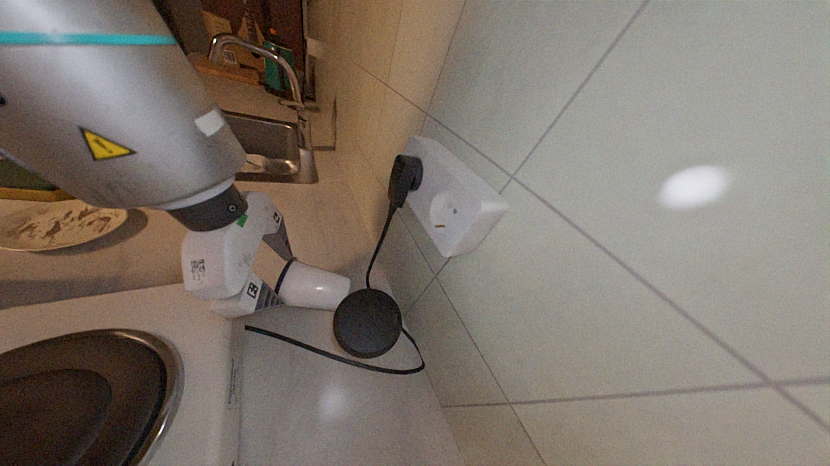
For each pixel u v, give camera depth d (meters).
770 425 0.064
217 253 0.144
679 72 0.073
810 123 0.054
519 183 0.137
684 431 0.081
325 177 0.569
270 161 0.706
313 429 0.208
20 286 0.198
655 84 0.078
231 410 0.173
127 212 0.284
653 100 0.080
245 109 0.706
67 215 0.258
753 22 0.059
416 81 0.229
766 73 0.058
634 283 0.092
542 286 0.131
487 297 0.175
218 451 0.144
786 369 0.061
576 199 0.109
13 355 0.129
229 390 0.175
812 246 0.056
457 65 0.172
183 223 0.142
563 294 0.120
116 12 0.073
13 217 0.229
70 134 0.075
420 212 0.195
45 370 0.130
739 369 0.069
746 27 0.060
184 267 0.139
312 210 0.452
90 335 0.153
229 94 0.754
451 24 0.171
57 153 0.077
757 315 0.065
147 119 0.088
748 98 0.062
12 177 0.243
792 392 0.060
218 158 0.120
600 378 0.107
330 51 0.619
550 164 0.118
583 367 0.114
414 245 0.279
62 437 0.115
